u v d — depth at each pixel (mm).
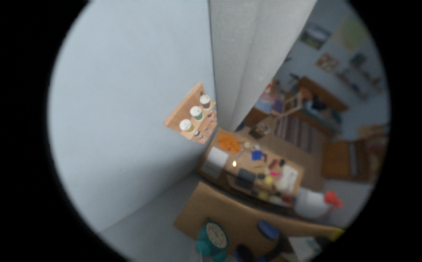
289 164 752
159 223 153
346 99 1043
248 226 169
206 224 150
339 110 1319
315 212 375
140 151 128
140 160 133
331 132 1323
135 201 138
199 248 83
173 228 161
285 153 1445
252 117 1322
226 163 794
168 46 95
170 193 330
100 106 52
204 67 202
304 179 1153
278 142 1559
